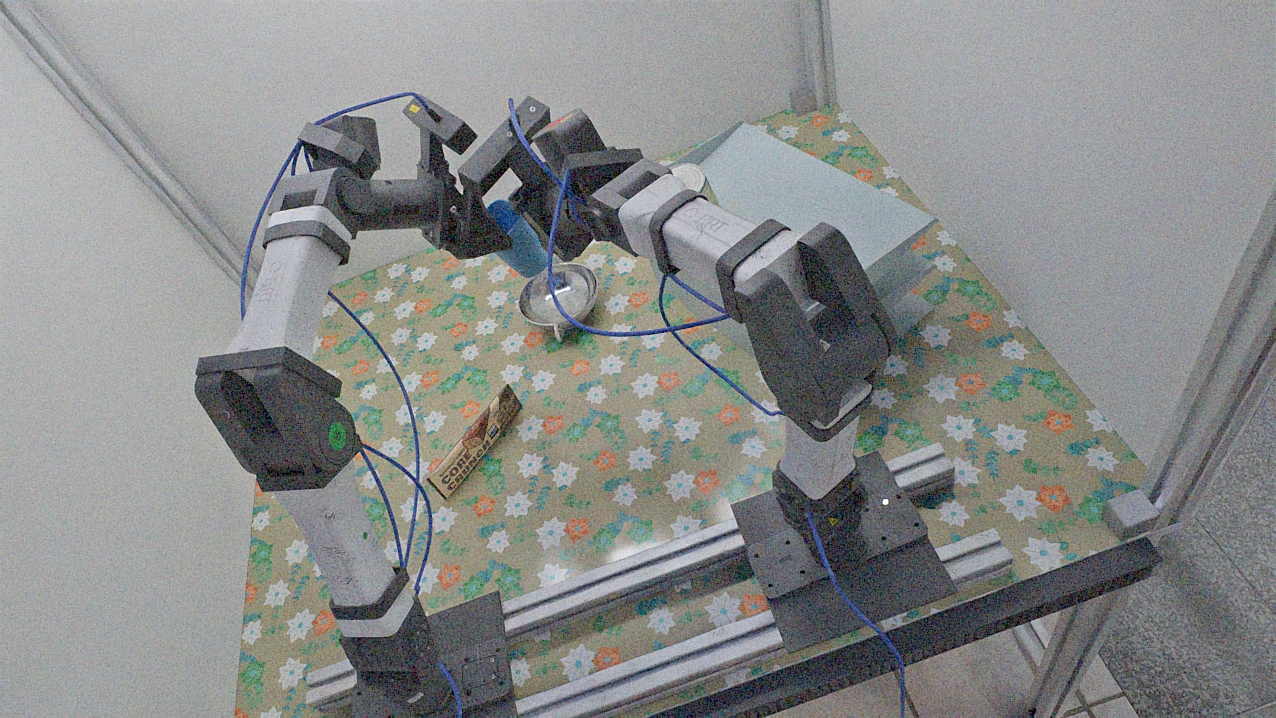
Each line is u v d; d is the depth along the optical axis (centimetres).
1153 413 86.6
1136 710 148.9
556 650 97.4
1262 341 62.7
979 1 90.2
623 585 96.0
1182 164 68.5
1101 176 80.3
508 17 127.9
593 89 140.6
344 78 128.5
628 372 122.3
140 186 127.4
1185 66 64.1
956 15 96.2
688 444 111.1
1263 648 149.5
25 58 110.5
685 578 97.7
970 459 98.5
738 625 89.2
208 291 136.2
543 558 105.9
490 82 135.0
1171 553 164.4
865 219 105.3
